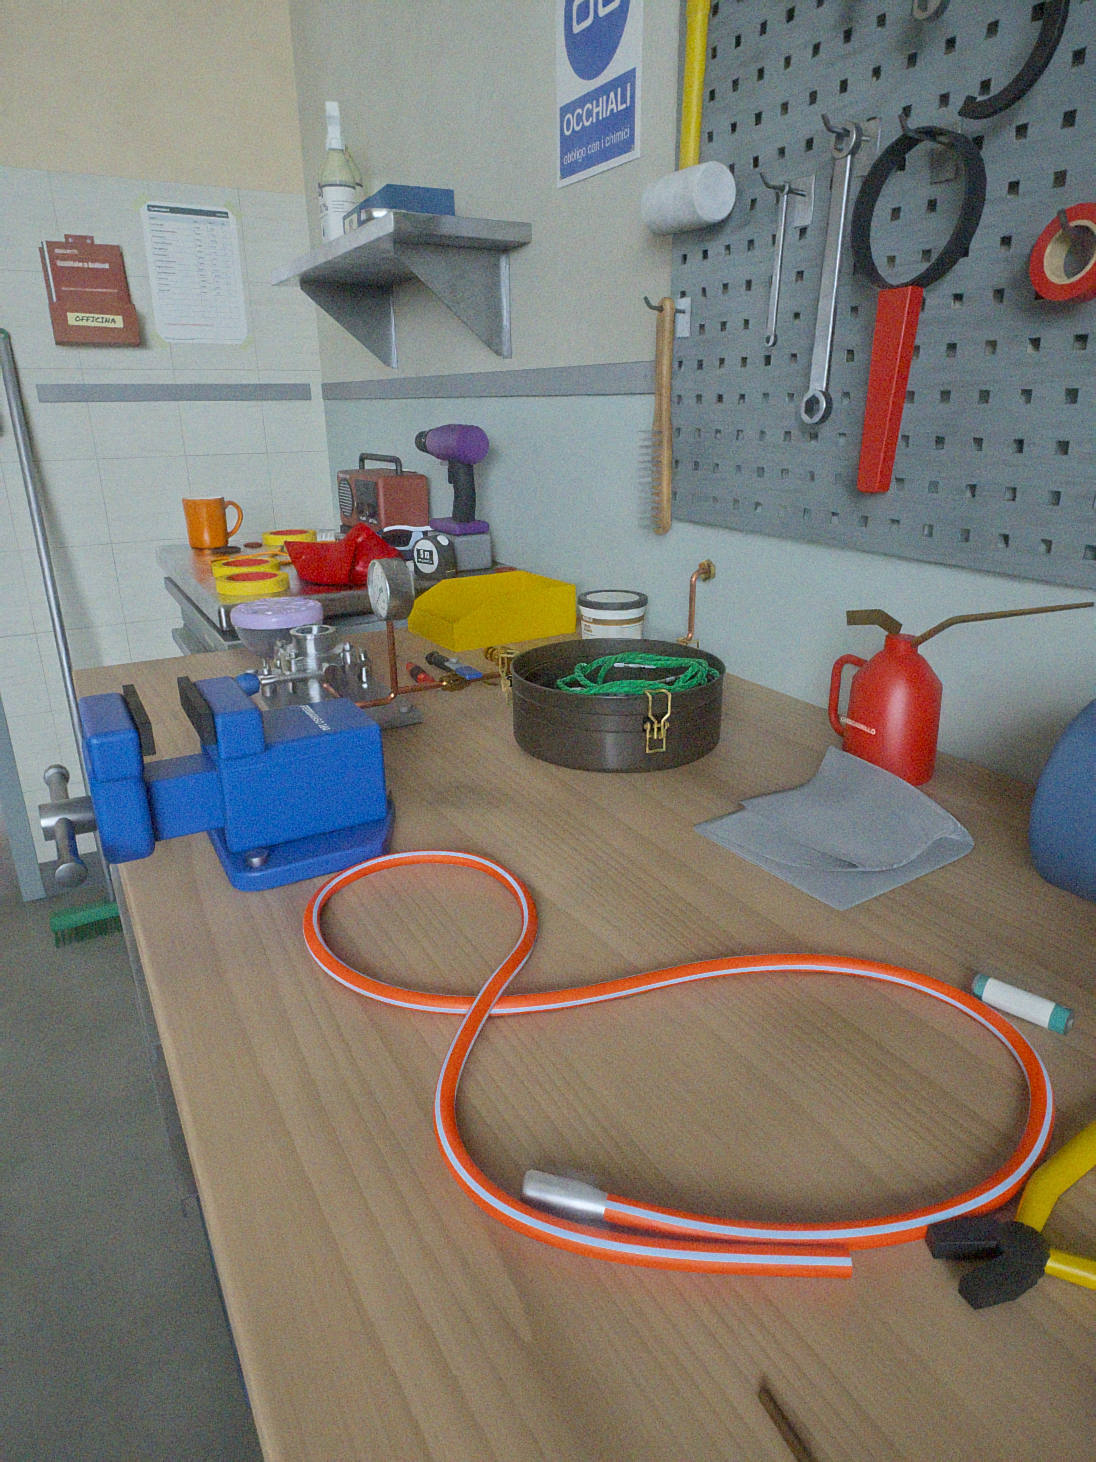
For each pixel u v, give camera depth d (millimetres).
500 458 1578
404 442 1950
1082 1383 316
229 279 2204
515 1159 412
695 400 1080
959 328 770
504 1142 421
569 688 876
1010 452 750
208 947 575
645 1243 358
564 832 723
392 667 964
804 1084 455
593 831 724
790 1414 307
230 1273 360
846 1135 423
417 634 1335
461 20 1435
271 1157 414
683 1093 450
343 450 2320
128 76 1997
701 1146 418
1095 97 648
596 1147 418
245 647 1307
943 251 724
